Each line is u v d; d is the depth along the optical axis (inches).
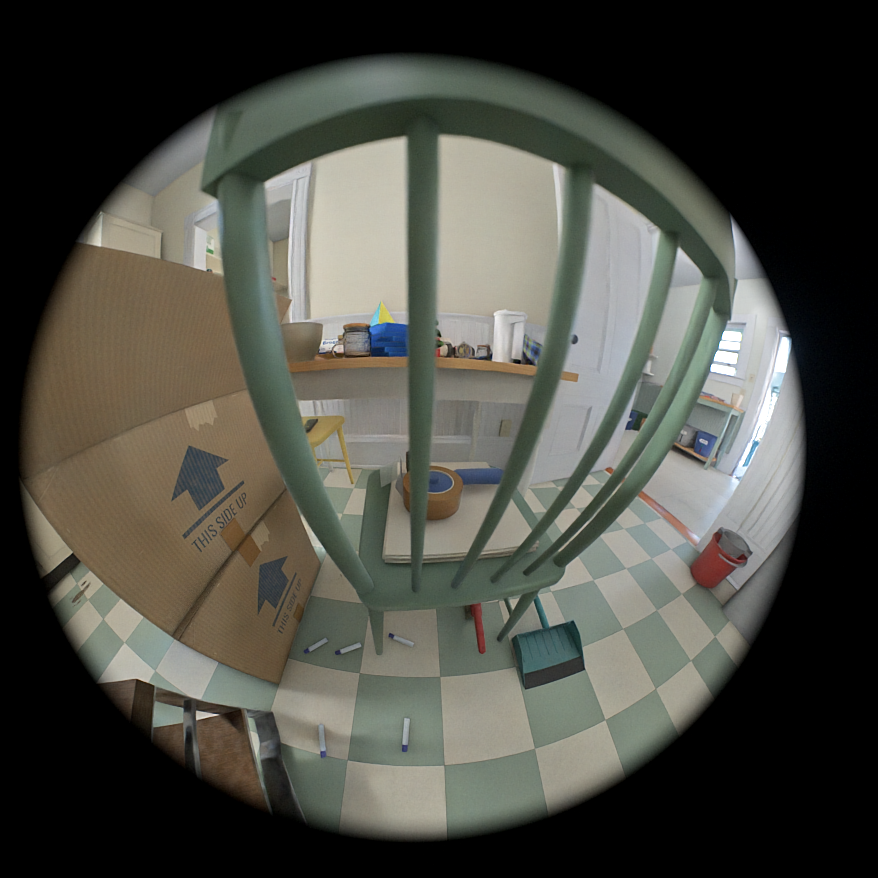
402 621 20.91
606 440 4.08
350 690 12.92
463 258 34.72
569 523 34.86
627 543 27.10
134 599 3.99
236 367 11.65
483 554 11.44
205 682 8.94
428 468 4.31
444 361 17.27
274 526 17.95
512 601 22.43
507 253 33.34
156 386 6.03
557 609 19.99
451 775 5.57
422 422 3.52
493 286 37.18
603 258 25.69
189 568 8.04
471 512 14.74
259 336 2.76
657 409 3.75
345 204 28.50
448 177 25.22
